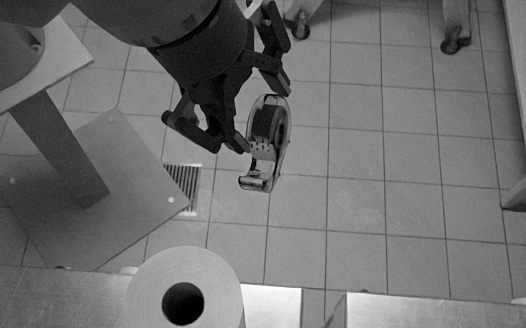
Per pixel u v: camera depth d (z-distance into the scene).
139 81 2.115
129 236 1.826
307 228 1.851
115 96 2.085
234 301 0.556
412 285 1.765
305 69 2.137
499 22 2.236
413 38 2.201
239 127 2.024
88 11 0.330
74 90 2.098
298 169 1.948
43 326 0.770
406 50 2.175
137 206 1.873
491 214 1.870
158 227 1.854
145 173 1.928
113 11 0.322
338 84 2.106
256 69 2.138
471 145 1.987
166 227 1.854
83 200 1.811
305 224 1.857
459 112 2.049
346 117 2.041
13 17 0.281
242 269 1.790
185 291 0.602
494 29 2.220
